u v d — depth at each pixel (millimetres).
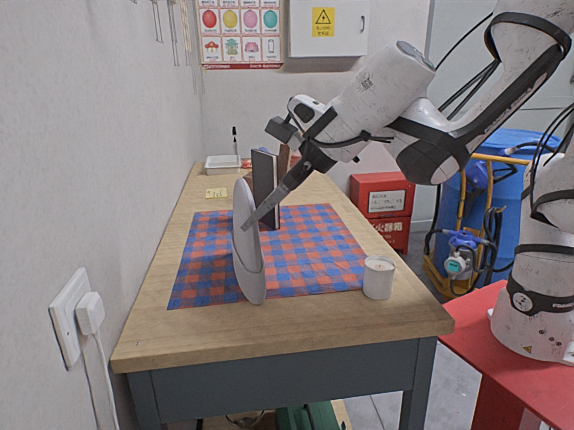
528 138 1834
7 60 358
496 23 514
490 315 842
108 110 627
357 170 2522
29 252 371
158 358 554
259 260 637
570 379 681
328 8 2040
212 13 2060
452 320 610
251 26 2111
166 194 1051
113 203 619
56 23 464
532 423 826
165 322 619
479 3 2374
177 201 1218
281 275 749
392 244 2535
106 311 557
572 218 575
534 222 715
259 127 2323
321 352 610
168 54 1245
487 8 2392
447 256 2048
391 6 2179
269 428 1190
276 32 2140
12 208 349
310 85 2275
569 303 690
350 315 626
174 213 1090
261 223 1003
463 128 507
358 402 1460
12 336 337
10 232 344
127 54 763
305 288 703
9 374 329
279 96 2273
